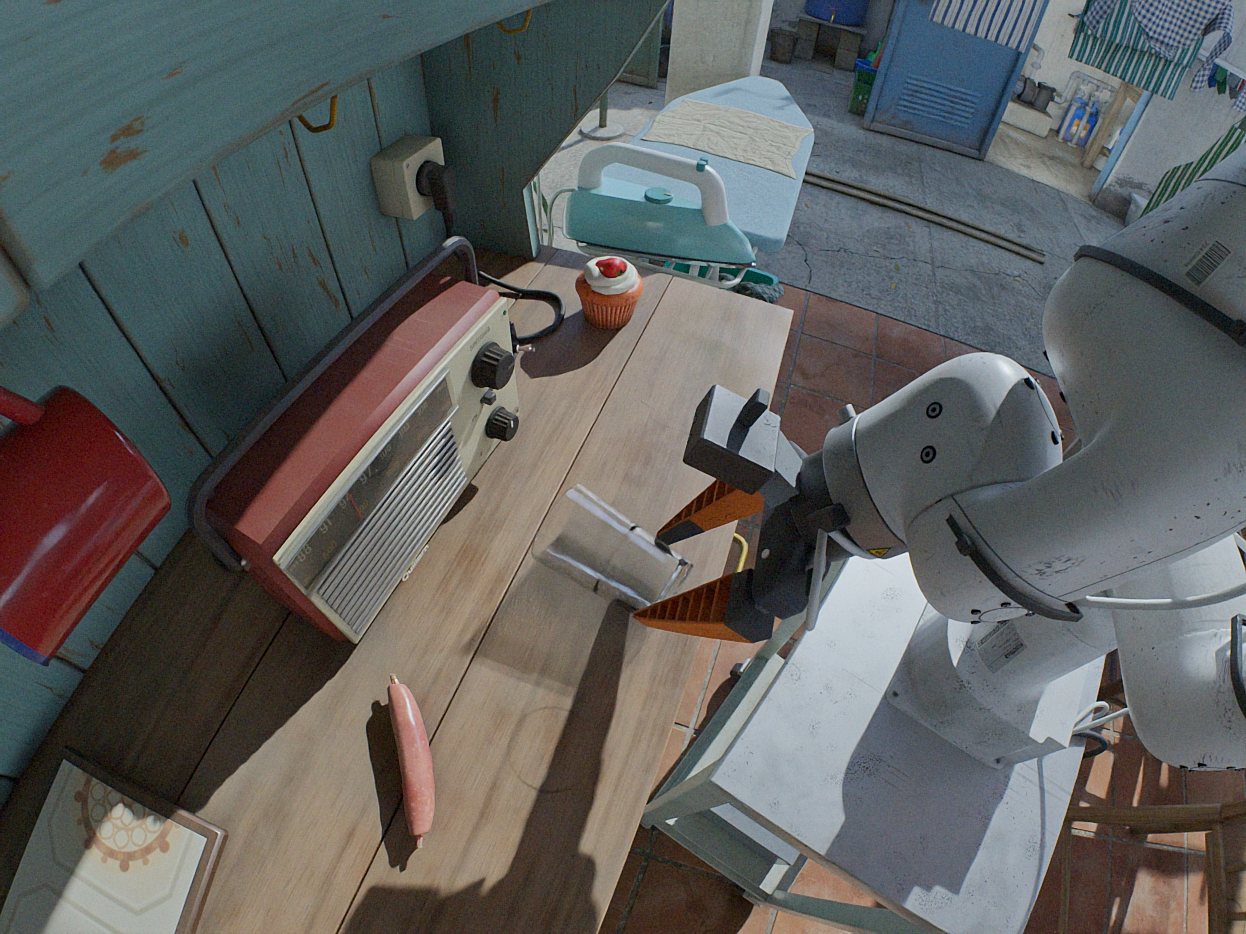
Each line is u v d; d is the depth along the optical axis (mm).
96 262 301
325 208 505
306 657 403
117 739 340
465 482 483
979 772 402
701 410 298
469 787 358
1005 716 361
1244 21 1924
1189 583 212
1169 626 211
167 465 417
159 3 81
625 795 362
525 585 454
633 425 560
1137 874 945
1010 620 353
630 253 796
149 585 422
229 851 309
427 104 584
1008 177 3282
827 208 2635
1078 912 912
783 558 298
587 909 315
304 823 330
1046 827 370
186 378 413
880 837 374
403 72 524
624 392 585
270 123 124
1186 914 865
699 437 276
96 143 83
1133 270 154
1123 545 155
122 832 282
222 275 416
